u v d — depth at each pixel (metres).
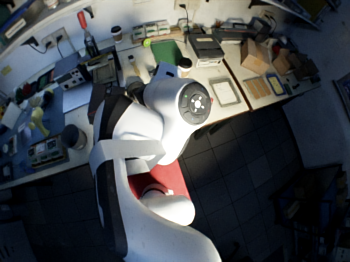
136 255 0.095
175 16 0.765
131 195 0.139
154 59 0.710
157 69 0.323
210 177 1.464
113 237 0.099
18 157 0.435
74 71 0.509
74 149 0.498
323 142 1.210
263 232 1.326
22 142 0.460
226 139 1.609
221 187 1.446
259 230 1.332
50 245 0.856
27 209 0.912
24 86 0.498
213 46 0.661
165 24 0.714
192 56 0.714
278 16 0.875
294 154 1.701
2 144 0.411
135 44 0.734
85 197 1.204
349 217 0.542
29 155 0.412
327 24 0.627
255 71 0.836
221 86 0.710
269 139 1.697
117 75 0.634
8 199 0.731
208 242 0.132
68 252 0.907
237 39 0.869
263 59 0.744
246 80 0.814
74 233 1.031
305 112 1.422
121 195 0.131
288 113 1.727
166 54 0.703
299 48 1.161
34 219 0.914
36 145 0.458
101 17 0.562
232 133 1.641
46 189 1.110
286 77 0.912
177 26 0.829
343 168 0.898
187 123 0.219
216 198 1.405
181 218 0.337
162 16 0.734
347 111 0.777
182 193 0.712
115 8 0.549
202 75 0.723
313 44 0.944
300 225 1.197
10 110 0.417
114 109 0.196
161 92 0.242
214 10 0.779
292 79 0.925
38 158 0.444
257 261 1.181
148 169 0.259
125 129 0.203
